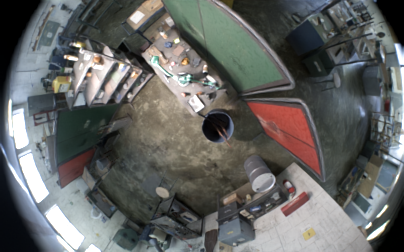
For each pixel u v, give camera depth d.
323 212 1.000
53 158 1.065
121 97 1.850
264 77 0.780
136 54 1.766
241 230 1.487
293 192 1.779
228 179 2.701
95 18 1.693
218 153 2.553
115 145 2.693
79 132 1.396
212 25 0.745
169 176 2.779
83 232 1.395
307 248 0.697
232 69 1.295
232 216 1.894
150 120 2.464
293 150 1.168
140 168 2.794
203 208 3.004
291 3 1.487
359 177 1.803
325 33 0.961
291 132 0.964
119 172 2.919
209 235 2.227
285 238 1.155
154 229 2.513
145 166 2.762
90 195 2.550
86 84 1.101
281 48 1.932
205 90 1.499
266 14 1.729
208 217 2.979
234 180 2.704
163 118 2.437
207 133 1.968
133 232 2.842
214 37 0.932
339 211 0.742
